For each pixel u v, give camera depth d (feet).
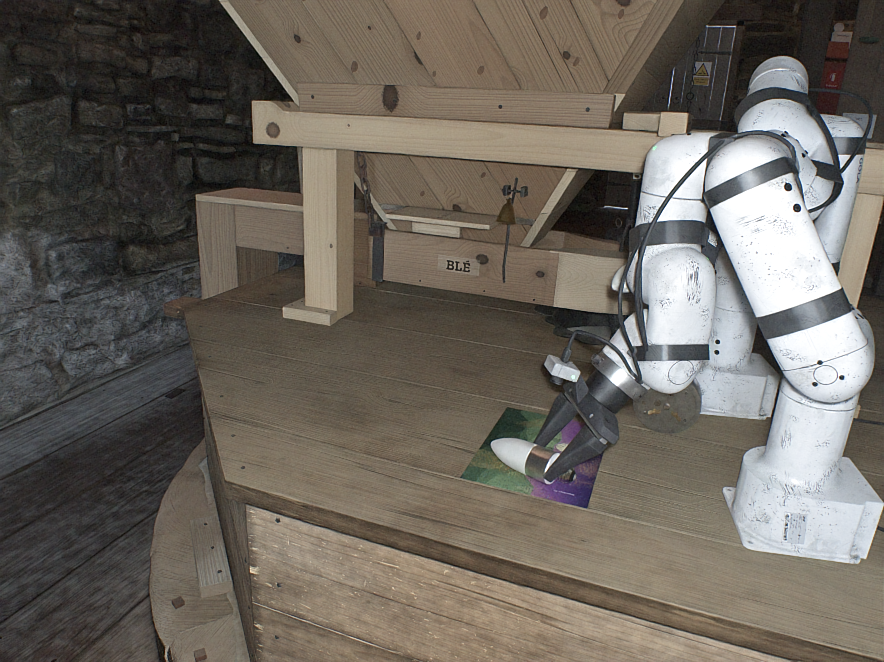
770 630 2.052
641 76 3.871
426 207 4.939
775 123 2.667
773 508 2.418
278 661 3.090
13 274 6.896
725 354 3.513
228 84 9.729
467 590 2.546
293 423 3.236
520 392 3.718
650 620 2.198
